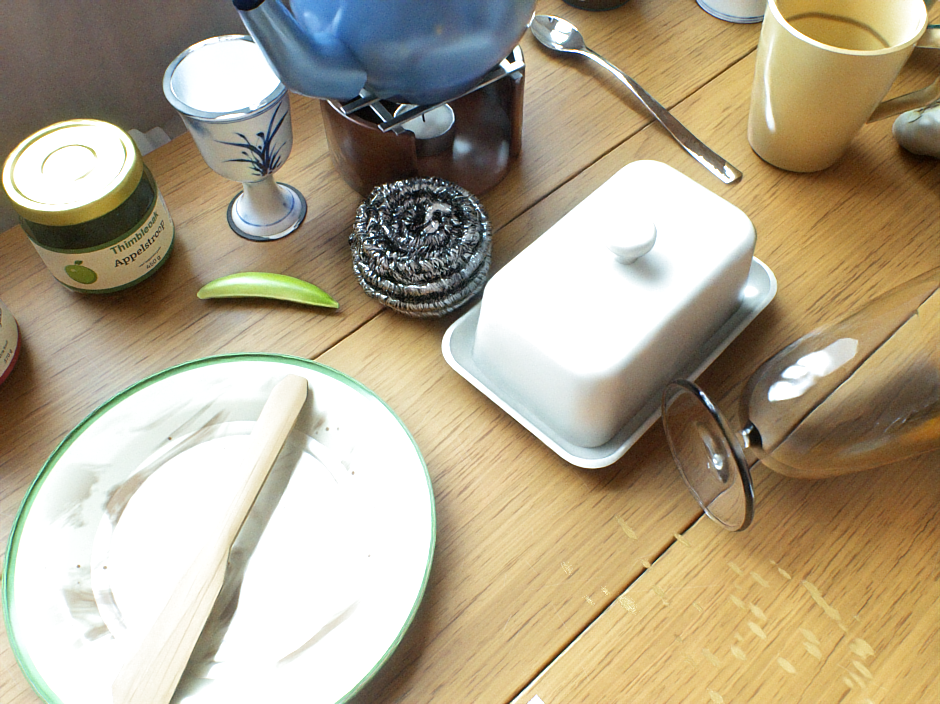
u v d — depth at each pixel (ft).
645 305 1.385
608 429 1.433
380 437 1.433
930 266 1.687
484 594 1.344
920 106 1.698
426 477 1.380
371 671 1.219
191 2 2.178
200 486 1.424
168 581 1.290
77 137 1.548
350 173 1.757
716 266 1.430
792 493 1.431
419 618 1.325
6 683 1.278
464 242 1.532
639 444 1.482
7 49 1.940
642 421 1.462
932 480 1.442
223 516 1.338
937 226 1.742
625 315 1.375
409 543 1.332
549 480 1.447
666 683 1.270
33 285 1.679
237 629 1.298
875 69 1.558
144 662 1.226
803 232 1.736
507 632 1.312
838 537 1.389
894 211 1.765
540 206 1.780
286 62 1.353
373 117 1.899
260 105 1.454
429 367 1.570
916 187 1.800
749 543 1.385
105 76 2.144
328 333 1.613
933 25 1.852
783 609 1.327
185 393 1.485
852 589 1.343
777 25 1.588
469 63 1.475
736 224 1.476
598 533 1.396
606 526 1.403
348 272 1.690
